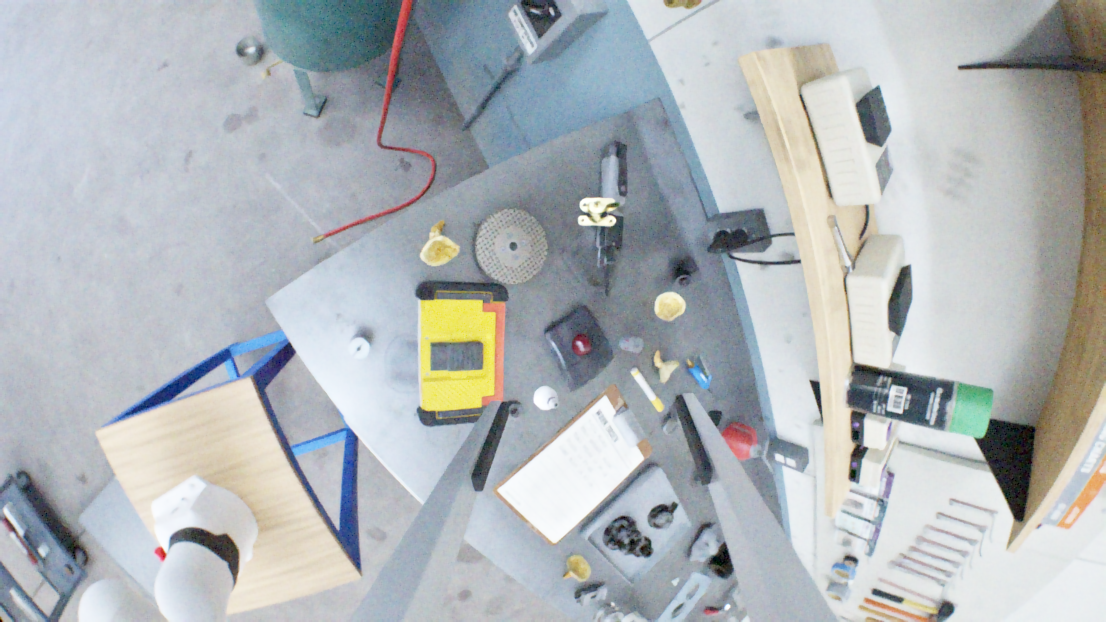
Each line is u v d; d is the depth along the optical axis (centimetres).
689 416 9.0
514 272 57.8
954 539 49.1
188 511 28.3
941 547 53.4
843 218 36.7
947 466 48.2
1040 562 26.5
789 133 28.6
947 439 48.9
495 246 55.8
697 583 101.5
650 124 70.5
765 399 91.4
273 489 42.7
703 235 77.5
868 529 72.1
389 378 50.2
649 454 80.2
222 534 30.5
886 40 30.1
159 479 30.0
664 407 81.7
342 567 48.5
